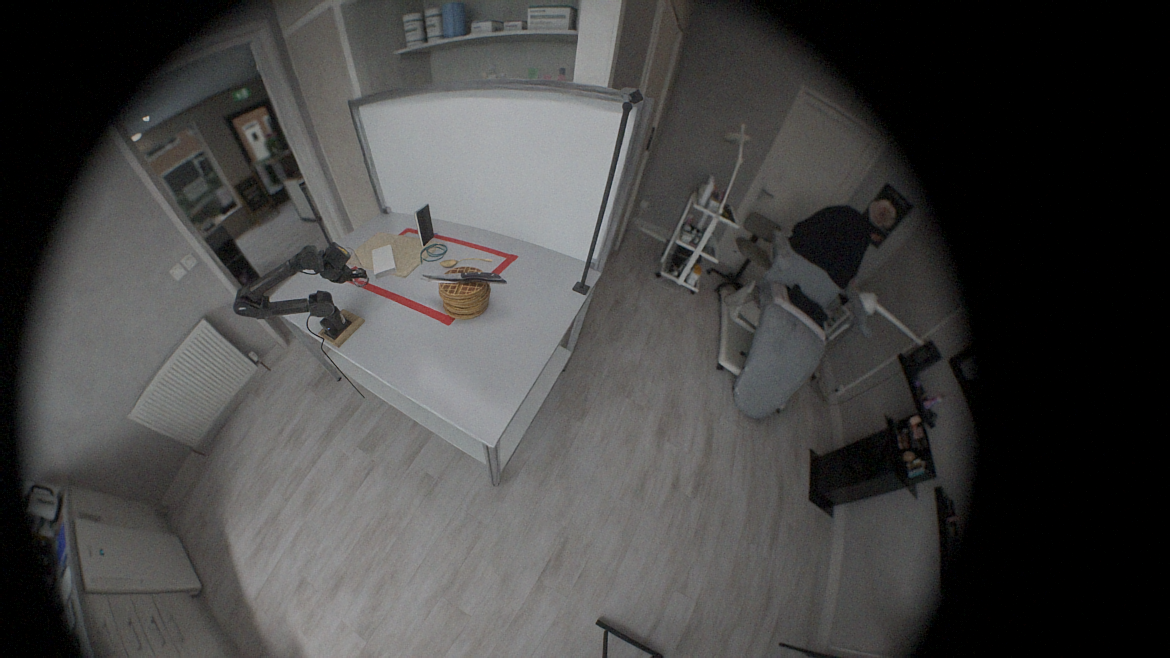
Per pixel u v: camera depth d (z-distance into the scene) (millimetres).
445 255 1120
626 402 1680
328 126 1075
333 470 1503
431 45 712
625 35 410
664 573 1213
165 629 623
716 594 1122
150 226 649
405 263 1099
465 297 838
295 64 684
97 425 699
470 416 765
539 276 1037
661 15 416
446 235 1207
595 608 1162
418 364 848
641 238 2639
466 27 713
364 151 1018
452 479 1485
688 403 1671
